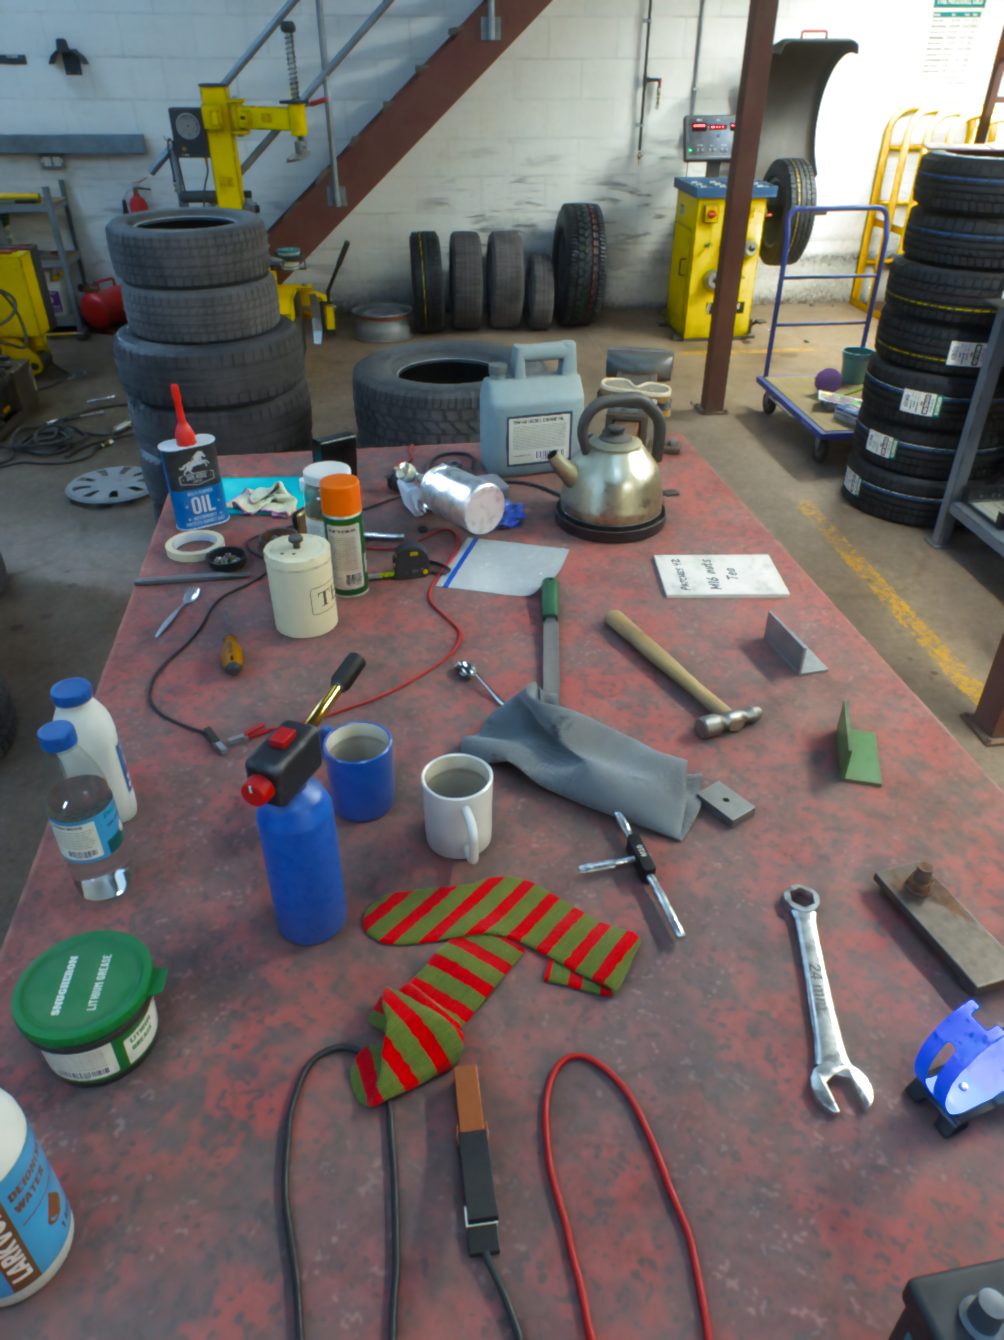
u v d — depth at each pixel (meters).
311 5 5.848
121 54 5.886
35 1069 0.857
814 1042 0.875
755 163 4.408
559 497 1.941
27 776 2.545
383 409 3.182
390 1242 0.734
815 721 1.299
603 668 1.408
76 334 6.226
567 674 1.395
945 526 3.673
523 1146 0.798
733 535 1.792
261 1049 0.874
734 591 1.593
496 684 1.373
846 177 6.727
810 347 6.166
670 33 6.129
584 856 1.082
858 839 1.106
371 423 3.262
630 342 6.268
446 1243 0.733
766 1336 0.682
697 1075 0.853
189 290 3.067
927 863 0.997
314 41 5.951
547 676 1.376
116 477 4.204
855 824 1.127
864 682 1.379
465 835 1.053
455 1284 0.709
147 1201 0.760
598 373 5.677
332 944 0.975
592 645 1.462
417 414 3.131
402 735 1.271
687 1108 0.826
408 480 1.832
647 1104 0.829
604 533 1.750
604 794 1.124
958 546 3.722
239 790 1.176
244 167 5.460
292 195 6.416
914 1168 0.783
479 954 0.960
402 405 3.134
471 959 0.953
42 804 2.451
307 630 1.469
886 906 1.020
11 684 2.910
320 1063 0.862
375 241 6.630
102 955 0.858
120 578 3.487
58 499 4.089
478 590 1.609
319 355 5.992
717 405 5.049
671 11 6.064
